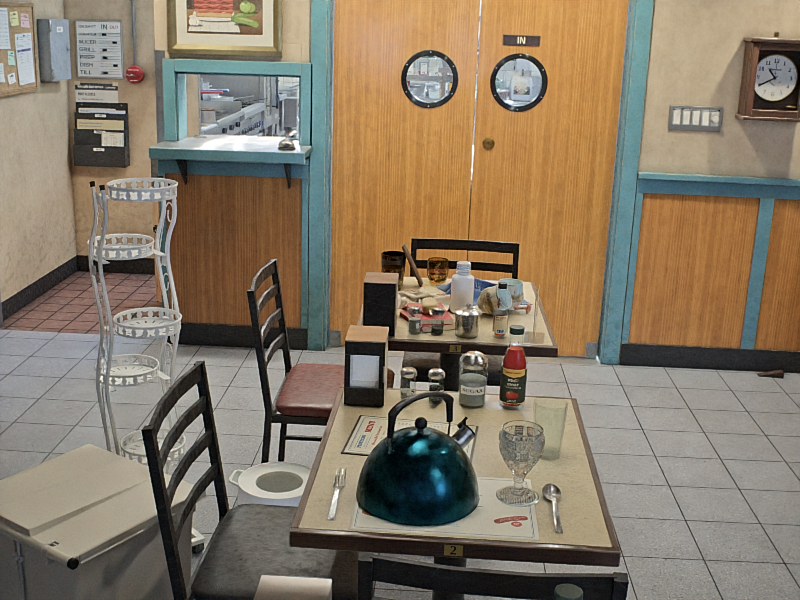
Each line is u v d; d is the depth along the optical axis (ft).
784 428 13.883
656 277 15.882
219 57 15.305
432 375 7.815
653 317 16.071
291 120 33.502
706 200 15.493
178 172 15.784
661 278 15.883
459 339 9.517
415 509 5.931
